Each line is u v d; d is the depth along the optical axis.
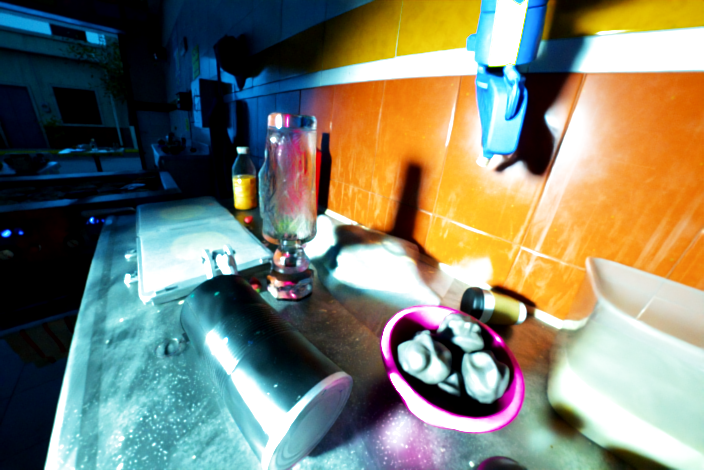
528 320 0.401
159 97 3.700
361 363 0.296
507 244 0.439
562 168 0.347
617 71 0.274
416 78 0.496
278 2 0.801
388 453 0.201
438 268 0.555
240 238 0.538
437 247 0.559
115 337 0.269
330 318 0.368
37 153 1.696
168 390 0.225
